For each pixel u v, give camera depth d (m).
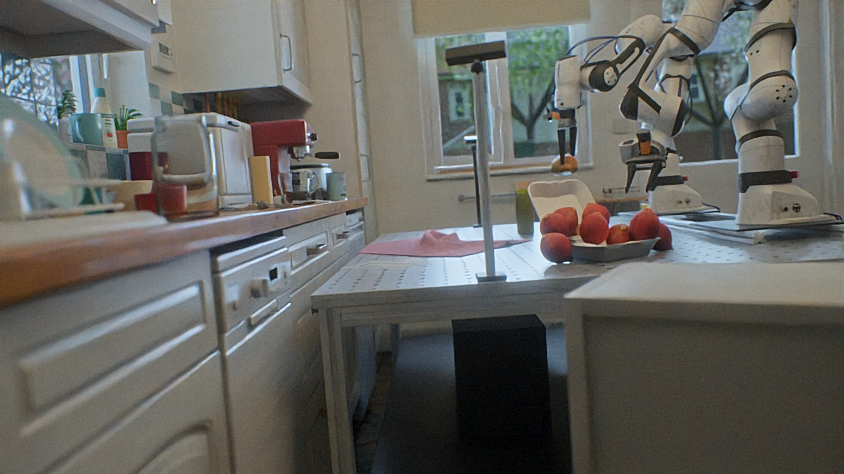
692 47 1.771
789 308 0.747
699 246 1.610
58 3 1.149
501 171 3.591
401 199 3.650
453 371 2.388
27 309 0.531
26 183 0.653
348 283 1.416
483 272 1.345
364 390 2.585
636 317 0.859
